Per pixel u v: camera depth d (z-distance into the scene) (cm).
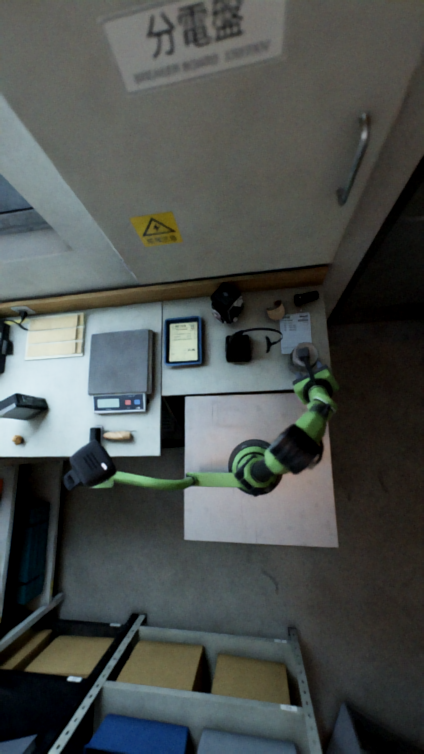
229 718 113.7
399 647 148.6
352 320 177.7
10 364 122.0
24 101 38.1
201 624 165.9
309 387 69.1
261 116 40.1
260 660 146.0
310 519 91.6
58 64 34.6
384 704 145.3
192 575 171.7
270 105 38.9
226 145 43.8
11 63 34.5
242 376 103.7
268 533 92.9
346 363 180.2
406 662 147.0
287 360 102.0
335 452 171.4
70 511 192.4
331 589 158.2
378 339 179.4
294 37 32.7
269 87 37.0
